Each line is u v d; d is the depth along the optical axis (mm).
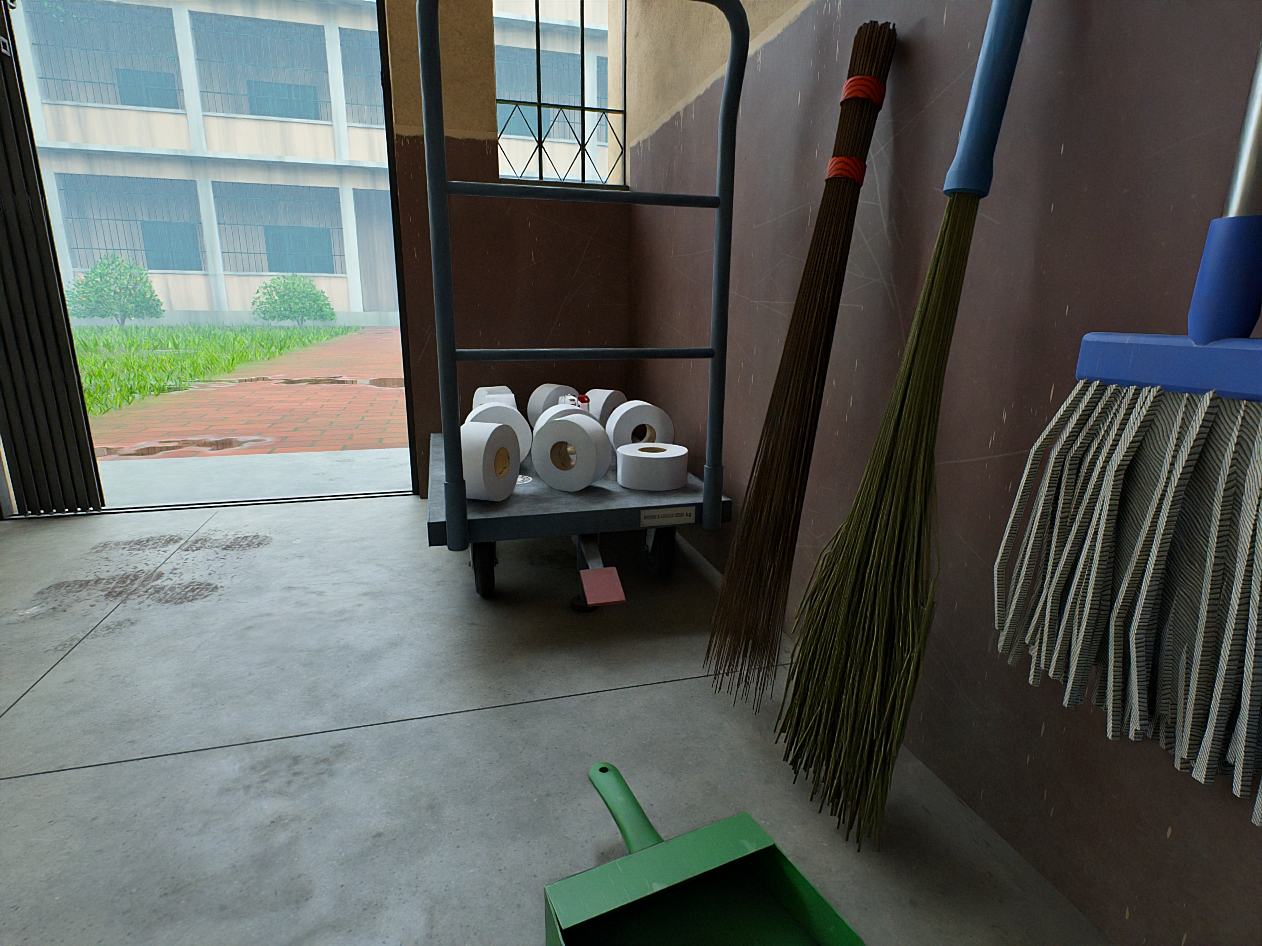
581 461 1217
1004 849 672
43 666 992
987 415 673
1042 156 596
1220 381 393
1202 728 413
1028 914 600
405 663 1010
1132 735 450
